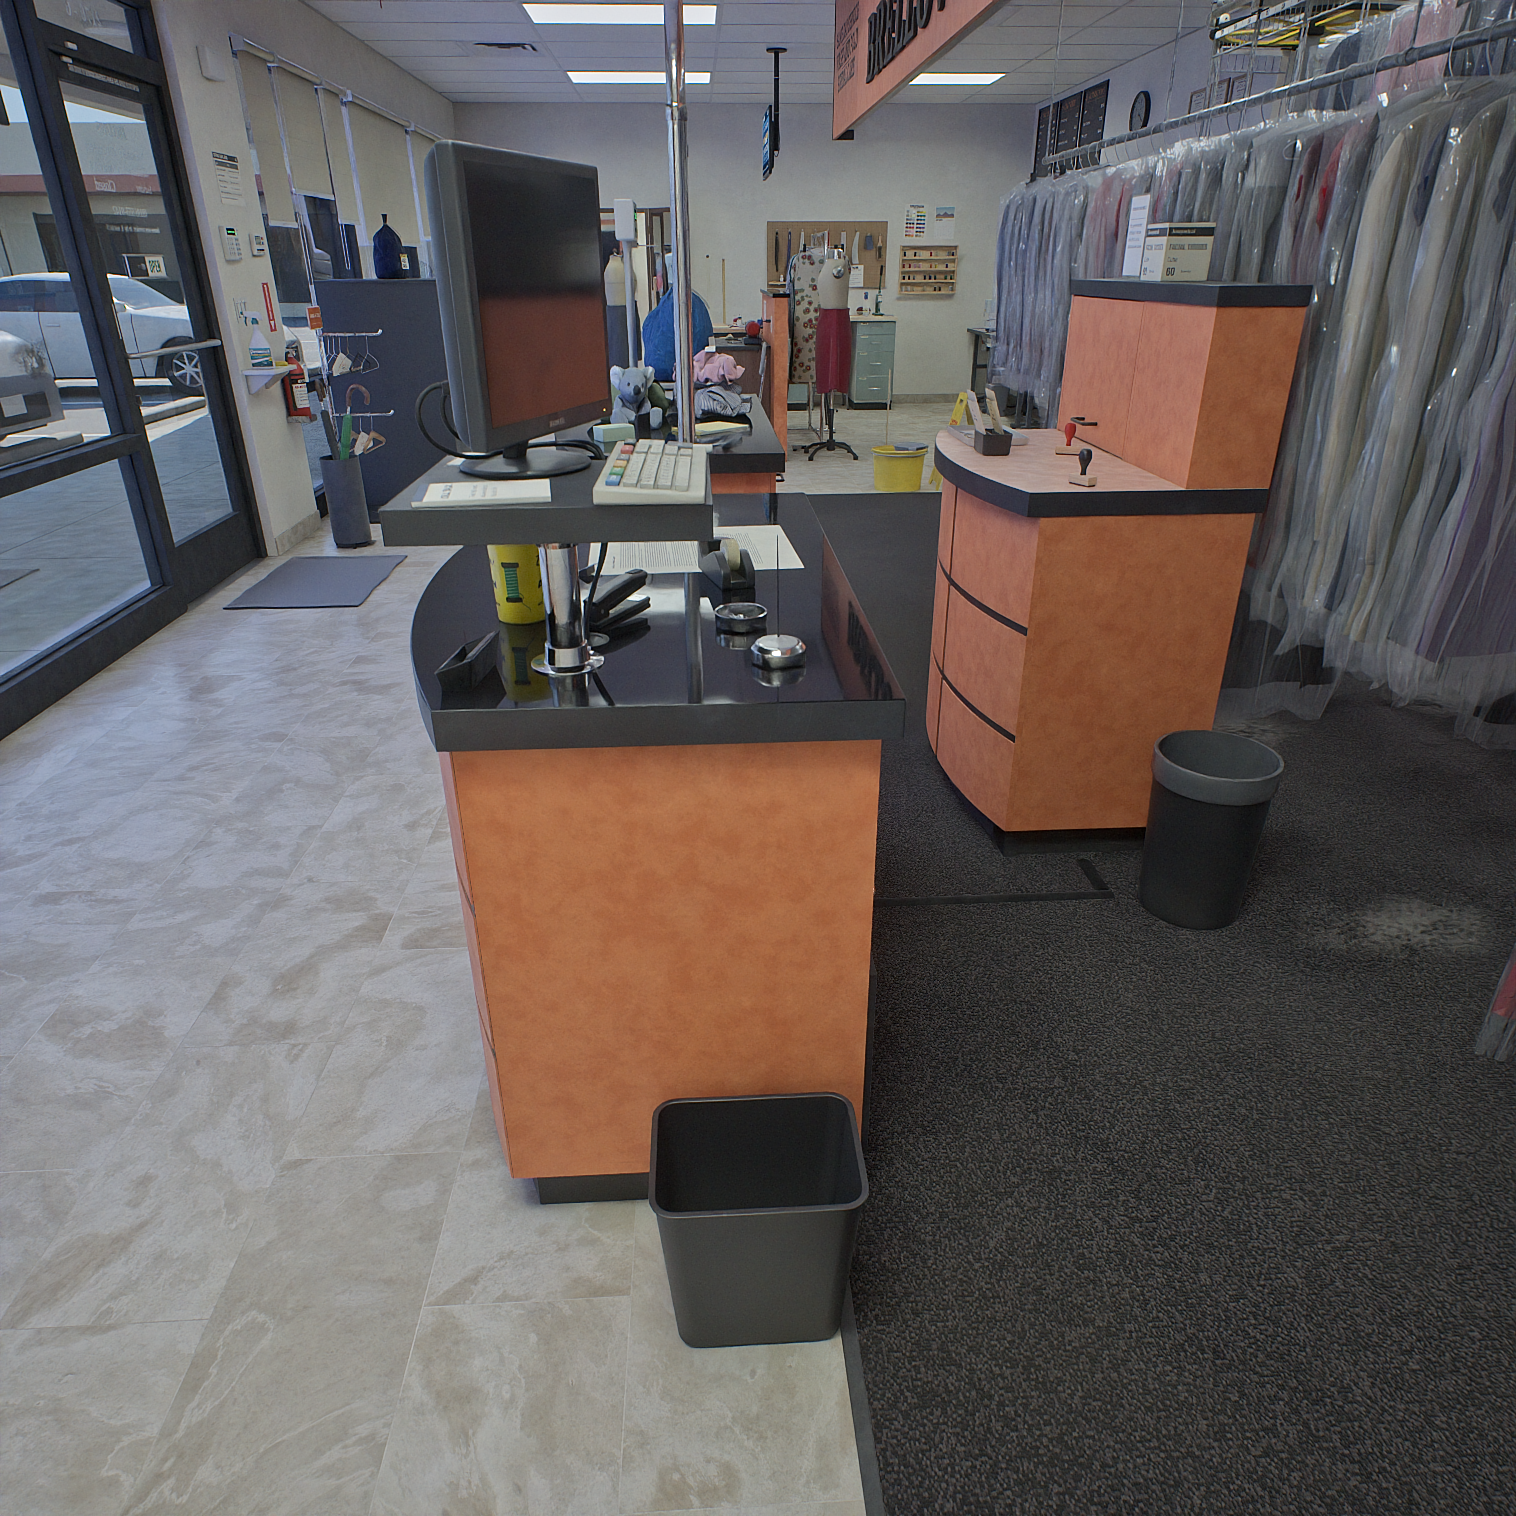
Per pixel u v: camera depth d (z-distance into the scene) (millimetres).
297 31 6028
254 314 5099
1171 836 2345
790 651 1392
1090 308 2800
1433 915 2456
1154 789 2378
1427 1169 1771
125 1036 2091
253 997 2200
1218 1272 1593
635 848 1396
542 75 8525
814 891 1442
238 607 4668
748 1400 1417
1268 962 2295
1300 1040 2065
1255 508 2308
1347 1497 1303
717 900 1439
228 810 2954
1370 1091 1938
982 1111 1896
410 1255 1626
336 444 5575
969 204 10567
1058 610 2388
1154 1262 1609
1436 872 2628
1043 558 2333
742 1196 1583
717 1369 1457
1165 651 2448
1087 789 2597
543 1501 1302
